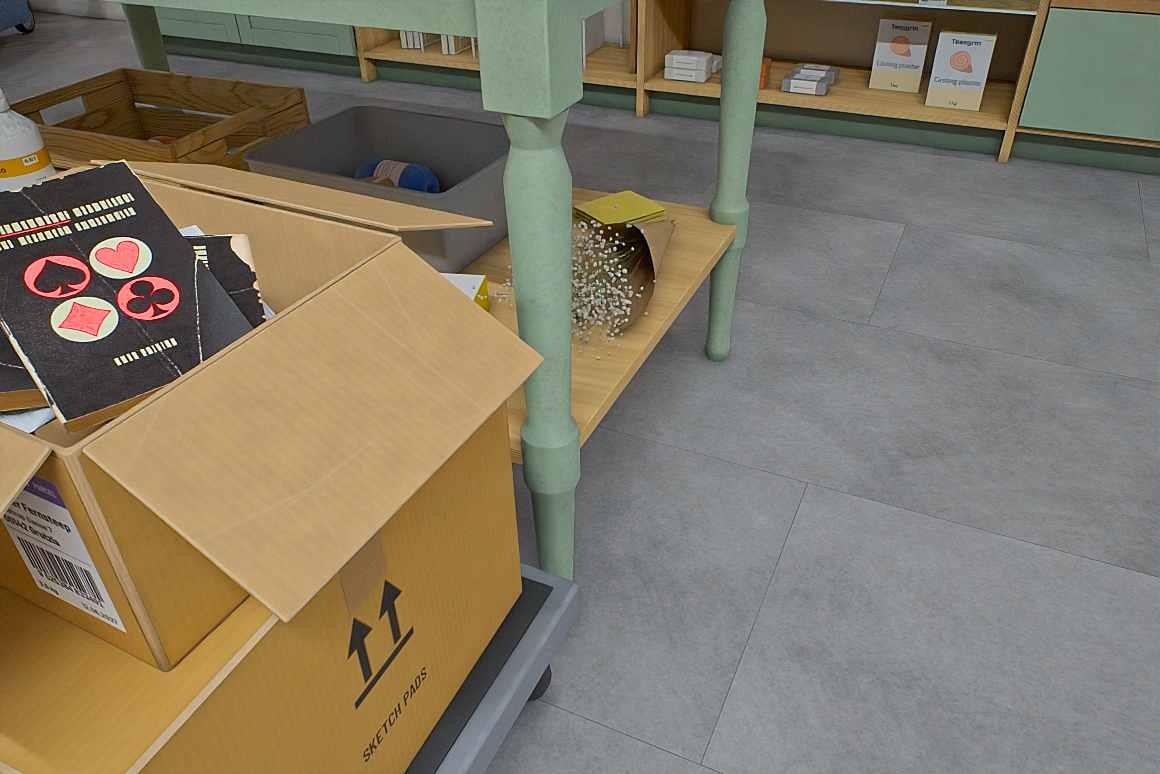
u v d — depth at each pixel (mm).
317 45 2870
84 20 3764
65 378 441
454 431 471
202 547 374
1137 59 1939
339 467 426
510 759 880
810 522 1149
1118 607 1023
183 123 1572
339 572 537
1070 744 881
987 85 2393
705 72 2455
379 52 2823
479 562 729
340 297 491
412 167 1343
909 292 1651
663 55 2572
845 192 2051
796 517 1158
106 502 396
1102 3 1911
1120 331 1522
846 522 1148
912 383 1406
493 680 759
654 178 2147
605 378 984
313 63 3006
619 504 1185
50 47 3378
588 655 982
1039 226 1877
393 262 526
